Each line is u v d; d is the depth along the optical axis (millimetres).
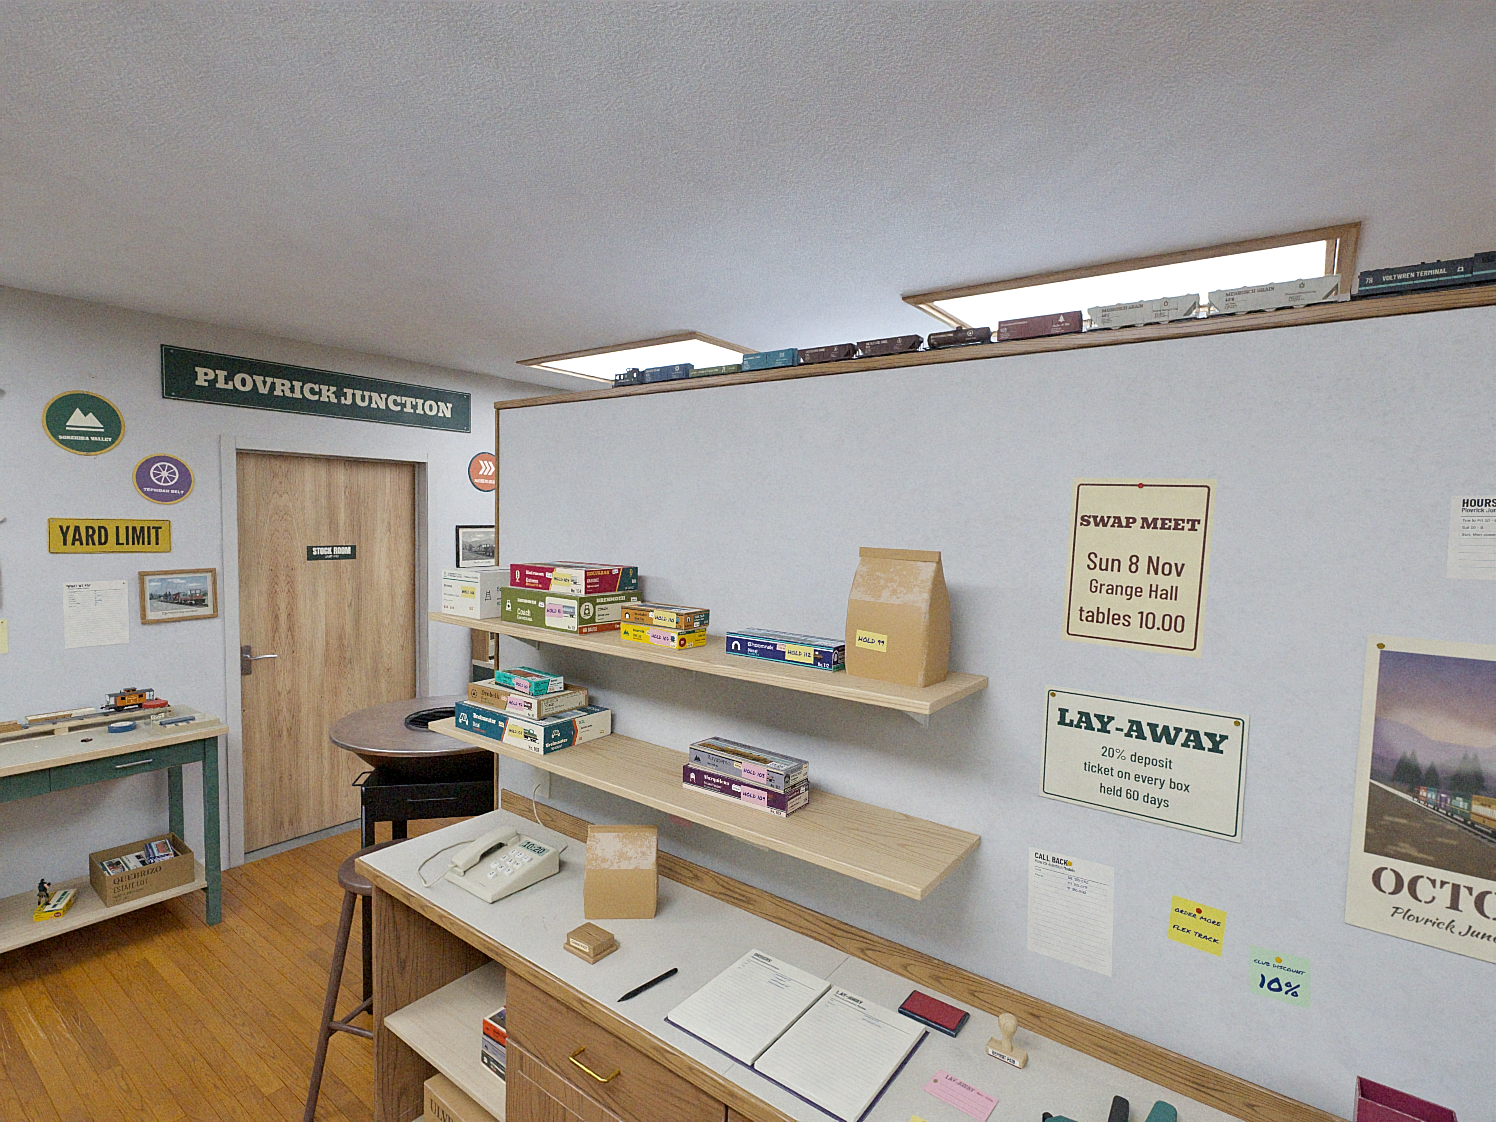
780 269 2525
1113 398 1239
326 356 3917
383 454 4180
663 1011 1365
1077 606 1284
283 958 2981
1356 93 1423
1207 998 1192
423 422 4354
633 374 1946
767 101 1501
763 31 1284
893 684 1290
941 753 1444
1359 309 1038
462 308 3121
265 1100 2271
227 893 3465
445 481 4497
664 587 1864
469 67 1410
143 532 3342
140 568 3346
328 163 1822
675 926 1646
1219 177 1780
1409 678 1029
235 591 3642
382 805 2615
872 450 1507
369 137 1688
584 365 4268
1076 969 1310
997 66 1366
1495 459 972
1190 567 1181
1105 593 1257
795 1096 1172
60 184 1983
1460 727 1000
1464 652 994
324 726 4126
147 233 2332
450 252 2438
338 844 3992
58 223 2266
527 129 1635
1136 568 1227
